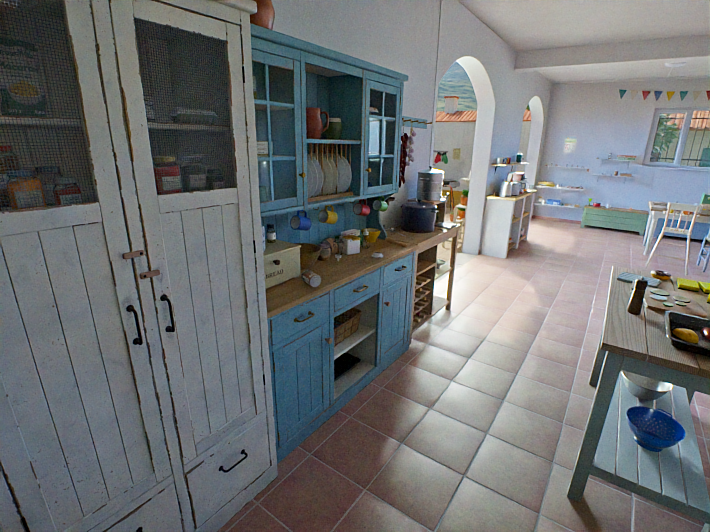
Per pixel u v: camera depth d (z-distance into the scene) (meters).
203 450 1.395
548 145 8.173
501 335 3.238
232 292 1.372
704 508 1.411
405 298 2.757
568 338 3.203
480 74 4.547
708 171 6.663
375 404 2.342
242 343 1.460
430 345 3.056
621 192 7.590
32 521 0.955
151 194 1.057
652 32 4.145
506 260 5.408
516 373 2.691
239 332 1.437
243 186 1.312
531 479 1.817
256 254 1.423
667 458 1.655
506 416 2.254
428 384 2.551
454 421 2.207
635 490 1.545
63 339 0.948
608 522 1.598
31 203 0.936
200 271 1.245
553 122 8.007
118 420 1.109
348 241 2.399
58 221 0.887
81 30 0.846
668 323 1.499
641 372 1.428
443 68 3.514
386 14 2.625
